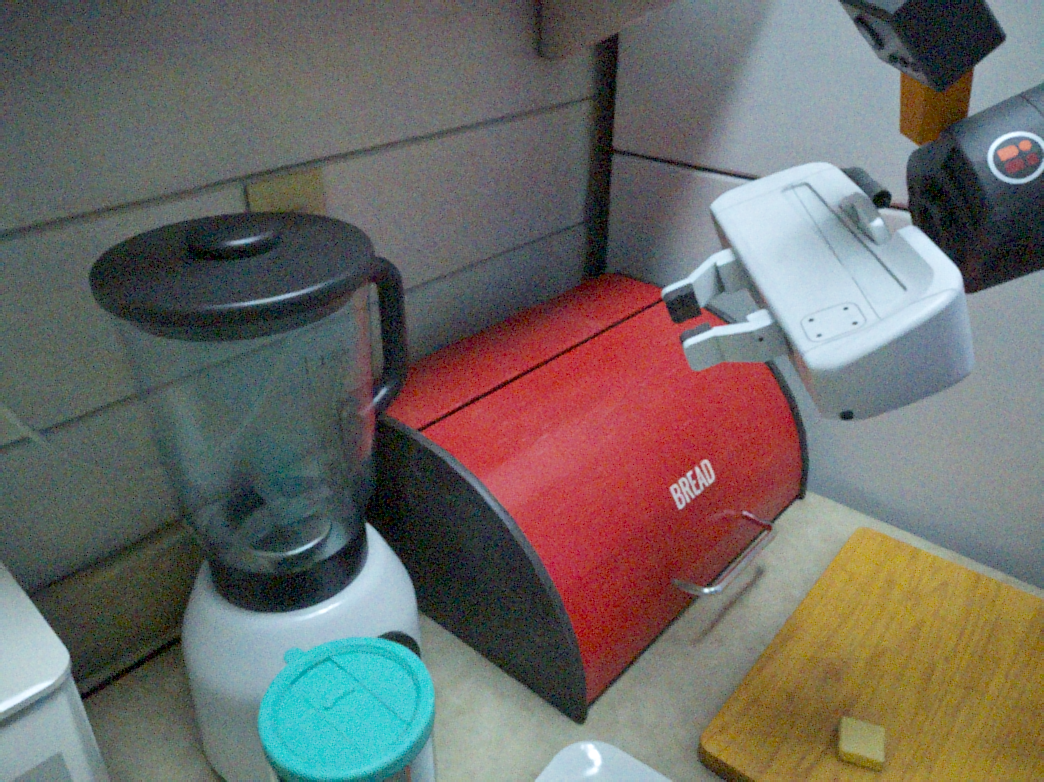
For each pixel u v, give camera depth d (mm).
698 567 712
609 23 757
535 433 653
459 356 738
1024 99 366
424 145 752
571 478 637
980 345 722
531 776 582
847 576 732
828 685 629
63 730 446
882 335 347
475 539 617
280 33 612
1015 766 569
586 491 638
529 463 630
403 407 662
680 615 716
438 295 832
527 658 631
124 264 430
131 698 640
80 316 572
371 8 663
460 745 604
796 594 738
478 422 652
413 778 408
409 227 772
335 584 522
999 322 705
